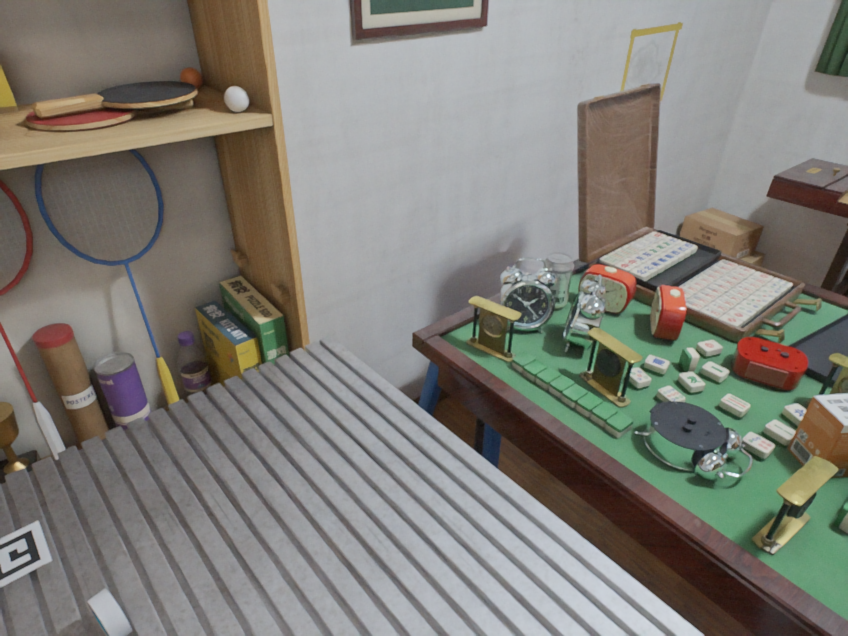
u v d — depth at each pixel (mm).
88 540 777
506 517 793
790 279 1375
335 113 1391
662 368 1111
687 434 920
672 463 923
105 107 938
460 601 693
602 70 1949
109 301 1229
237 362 1229
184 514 796
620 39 1937
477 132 1711
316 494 825
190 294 1336
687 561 873
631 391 1083
